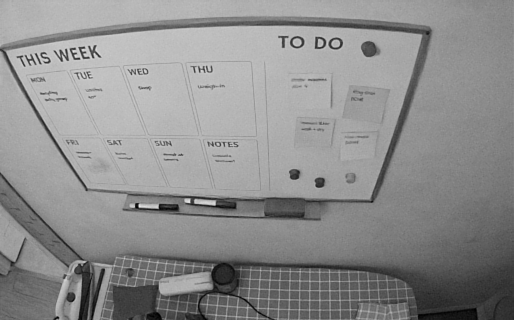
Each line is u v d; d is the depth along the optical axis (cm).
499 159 73.0
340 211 94.3
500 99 59.1
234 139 72.7
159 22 52.5
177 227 108.2
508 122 63.5
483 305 170.8
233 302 110.7
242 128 70.0
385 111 63.6
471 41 50.5
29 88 63.6
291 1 49.3
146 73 60.3
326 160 76.1
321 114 65.6
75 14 51.5
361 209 92.9
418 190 84.6
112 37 54.3
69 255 139.9
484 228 99.8
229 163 79.1
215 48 55.6
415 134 69.1
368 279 113.2
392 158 75.6
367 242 108.5
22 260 210.7
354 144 71.1
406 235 104.0
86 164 83.6
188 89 62.9
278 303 110.0
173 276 112.4
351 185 82.7
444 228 100.0
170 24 51.9
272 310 108.5
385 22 50.0
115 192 92.2
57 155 83.3
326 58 55.7
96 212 105.9
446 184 82.0
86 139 75.8
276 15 51.4
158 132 72.5
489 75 55.2
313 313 107.1
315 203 88.4
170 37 54.2
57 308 95.5
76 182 92.8
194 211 88.4
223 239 112.3
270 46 54.8
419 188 83.9
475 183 81.0
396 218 96.0
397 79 57.6
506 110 61.0
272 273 116.8
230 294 112.1
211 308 109.5
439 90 59.6
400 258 118.2
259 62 57.4
